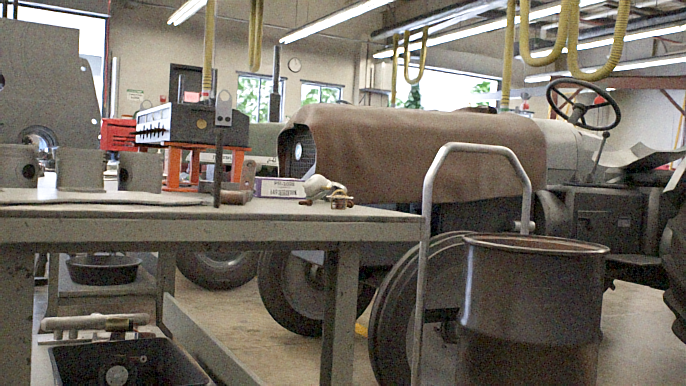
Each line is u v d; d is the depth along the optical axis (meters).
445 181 2.575
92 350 1.836
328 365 1.182
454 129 2.645
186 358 1.747
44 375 1.852
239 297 4.201
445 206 2.734
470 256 1.541
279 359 2.900
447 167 2.594
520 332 1.429
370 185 2.446
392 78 13.505
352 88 15.138
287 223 0.962
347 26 14.961
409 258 2.105
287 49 14.270
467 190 2.621
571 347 1.417
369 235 1.034
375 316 2.063
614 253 3.196
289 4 14.220
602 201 3.133
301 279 3.253
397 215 1.064
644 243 3.281
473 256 1.526
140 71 12.250
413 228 1.076
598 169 3.996
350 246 1.134
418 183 2.537
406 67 13.086
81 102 1.352
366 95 15.050
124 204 0.952
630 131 18.779
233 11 13.613
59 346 1.792
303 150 2.830
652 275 3.267
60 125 1.335
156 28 12.868
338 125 2.401
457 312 1.756
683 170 2.787
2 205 0.810
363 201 2.441
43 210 0.800
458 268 2.184
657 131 17.986
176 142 1.460
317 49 14.627
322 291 3.289
